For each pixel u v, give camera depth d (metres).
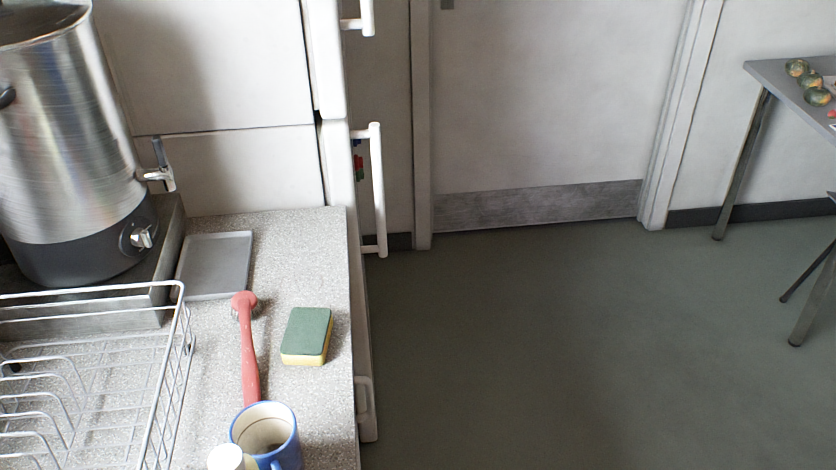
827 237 2.617
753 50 2.233
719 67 2.259
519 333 2.251
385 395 2.059
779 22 2.179
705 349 2.177
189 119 1.202
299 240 1.234
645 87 2.366
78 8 0.882
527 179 2.563
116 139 0.969
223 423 0.918
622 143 2.506
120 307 1.027
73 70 0.869
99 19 1.076
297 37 1.129
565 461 1.865
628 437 1.921
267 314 1.083
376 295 2.412
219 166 1.270
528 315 2.316
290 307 1.095
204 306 1.101
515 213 2.659
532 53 2.239
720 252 2.559
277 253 1.205
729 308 2.321
